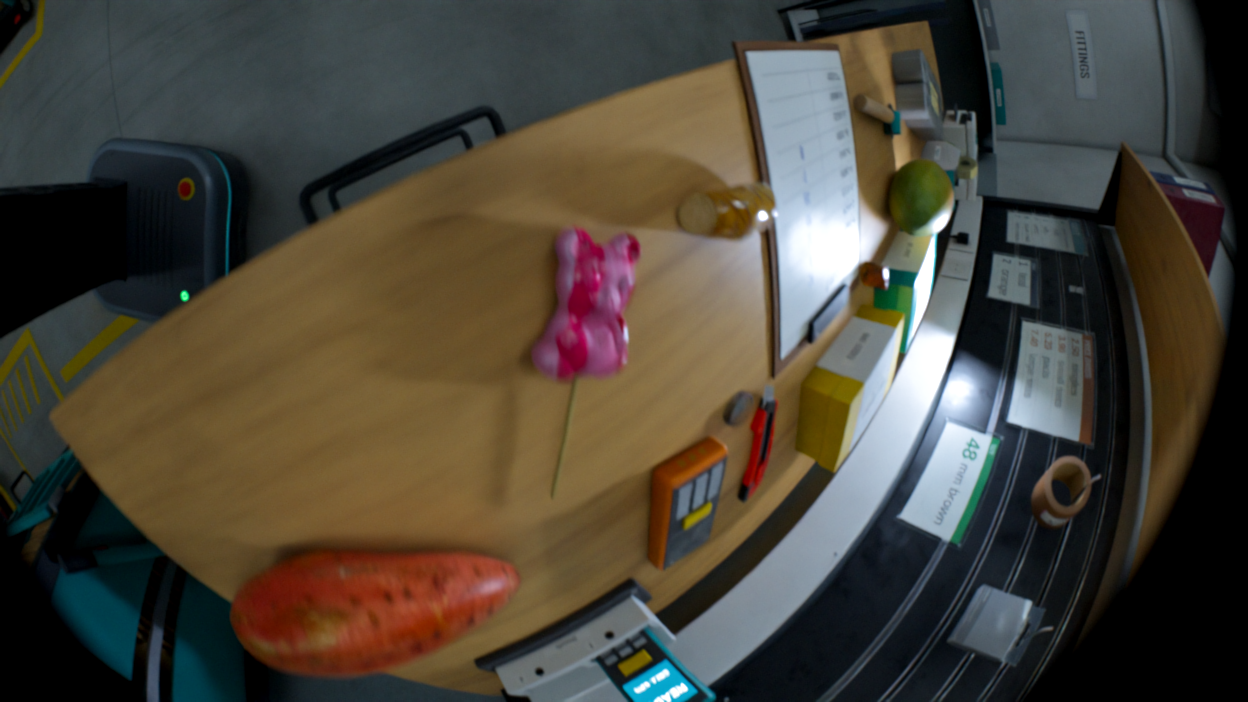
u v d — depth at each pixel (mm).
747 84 260
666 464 266
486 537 200
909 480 341
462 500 189
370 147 896
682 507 254
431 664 181
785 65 284
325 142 832
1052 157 748
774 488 420
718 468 268
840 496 375
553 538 229
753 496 387
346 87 838
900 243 507
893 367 418
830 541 318
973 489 247
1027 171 807
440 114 979
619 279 193
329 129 832
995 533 160
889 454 387
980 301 531
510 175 185
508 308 193
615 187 216
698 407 283
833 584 267
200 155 497
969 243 658
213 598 197
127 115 474
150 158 418
